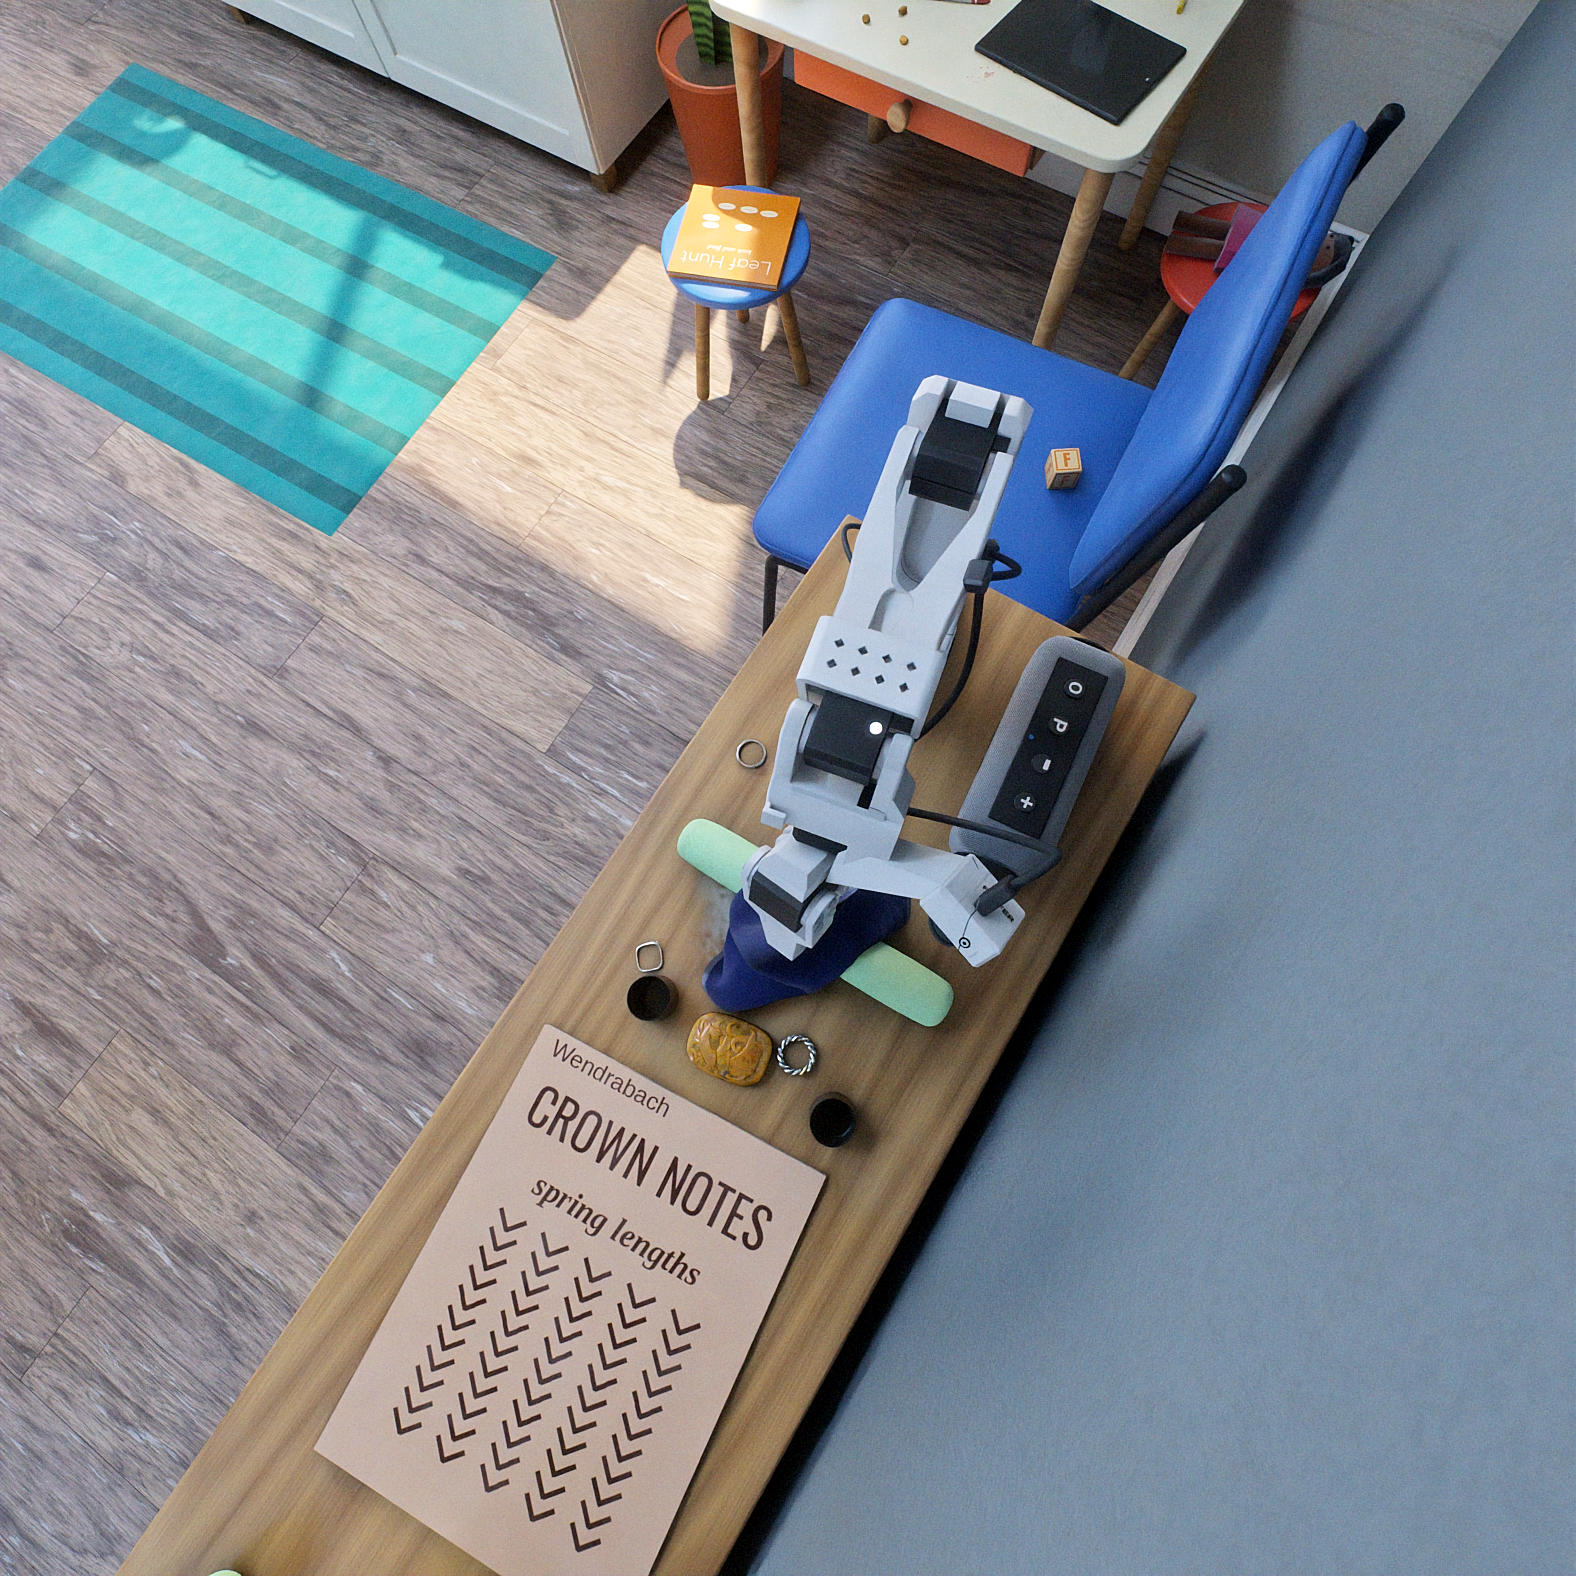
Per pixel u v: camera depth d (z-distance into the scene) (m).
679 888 0.539
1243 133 1.412
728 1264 0.474
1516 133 0.735
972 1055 0.503
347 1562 0.449
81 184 1.789
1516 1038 0.177
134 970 1.330
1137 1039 0.372
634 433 1.559
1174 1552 0.185
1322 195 0.635
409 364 1.621
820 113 1.752
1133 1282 0.263
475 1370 0.466
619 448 1.552
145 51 1.898
